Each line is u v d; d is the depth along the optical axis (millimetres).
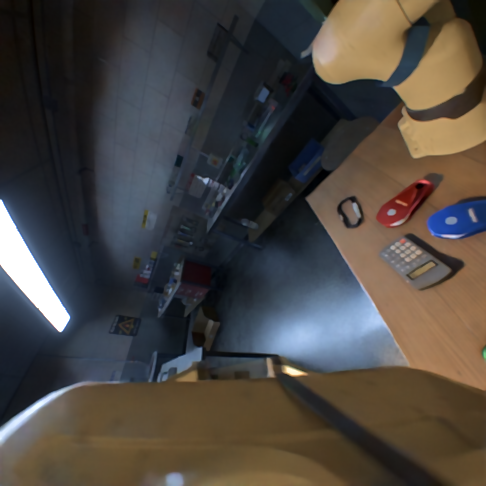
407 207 359
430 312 293
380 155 471
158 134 1671
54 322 2285
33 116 1374
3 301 1715
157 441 51
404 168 404
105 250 3032
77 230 2627
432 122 299
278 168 1991
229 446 51
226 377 1605
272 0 785
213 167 1958
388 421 51
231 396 72
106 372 3071
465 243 277
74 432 53
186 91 1424
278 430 53
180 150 1800
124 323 3727
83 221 2346
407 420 51
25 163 1476
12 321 1940
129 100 1447
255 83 1400
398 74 246
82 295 3636
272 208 1969
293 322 1557
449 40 201
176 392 76
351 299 1174
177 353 3895
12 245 1211
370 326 1020
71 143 1581
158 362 3597
